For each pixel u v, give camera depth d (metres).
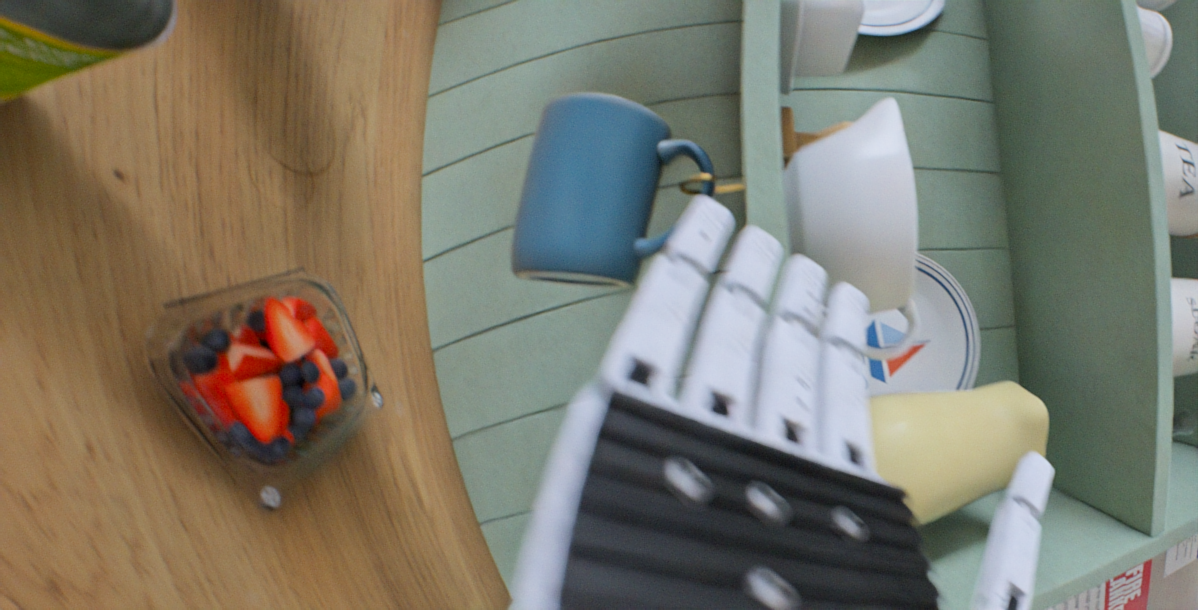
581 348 0.299
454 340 0.222
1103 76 0.279
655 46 0.245
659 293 0.086
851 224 0.231
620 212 0.157
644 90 0.258
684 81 0.274
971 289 0.470
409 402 0.178
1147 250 0.303
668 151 0.171
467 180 0.187
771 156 0.173
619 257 0.166
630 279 0.183
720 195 0.328
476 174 0.191
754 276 0.116
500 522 0.279
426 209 0.168
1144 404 0.348
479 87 0.158
